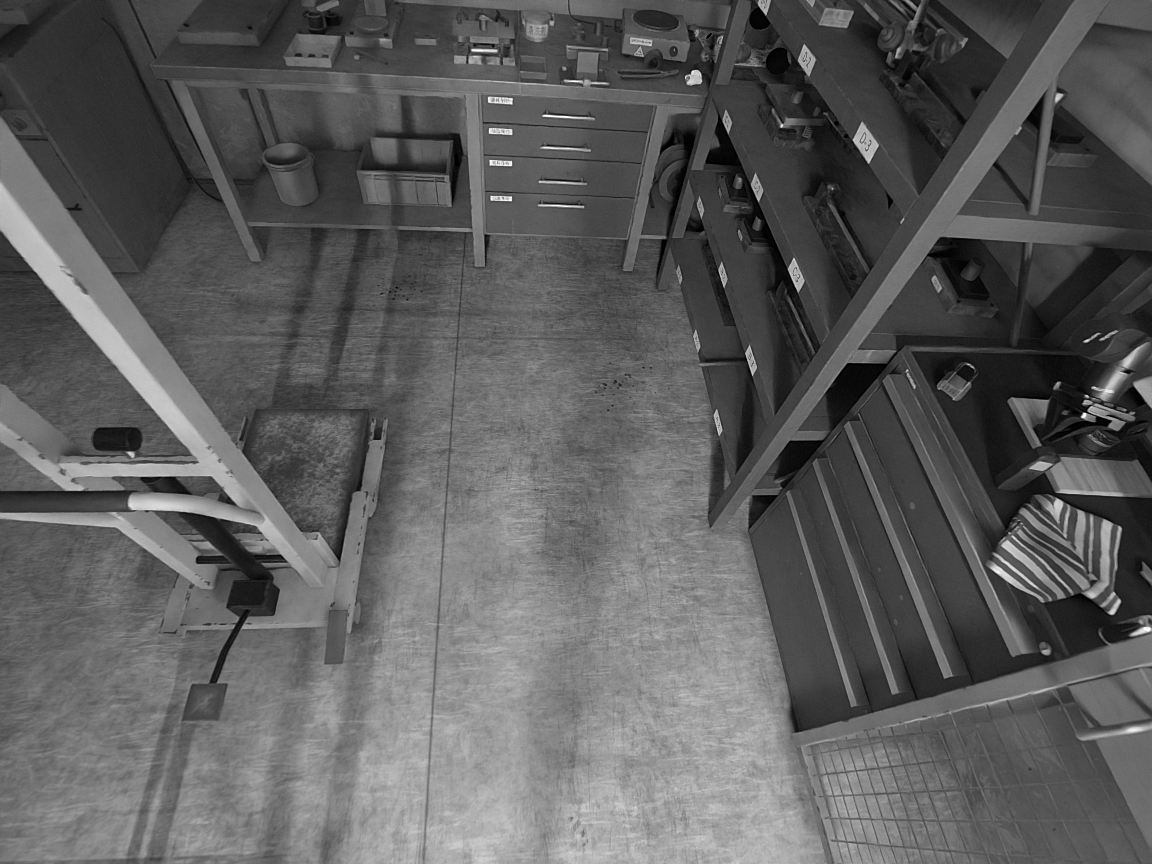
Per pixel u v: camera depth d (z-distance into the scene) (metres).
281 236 2.648
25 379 2.057
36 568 1.672
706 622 1.781
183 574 1.427
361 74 1.882
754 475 1.658
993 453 1.051
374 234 2.716
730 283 1.790
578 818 1.450
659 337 2.491
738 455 1.798
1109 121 1.167
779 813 1.495
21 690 1.483
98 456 0.993
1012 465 0.971
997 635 0.948
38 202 0.593
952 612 1.051
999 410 1.117
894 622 1.214
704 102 2.038
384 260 2.615
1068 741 1.260
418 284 2.543
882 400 1.259
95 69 2.116
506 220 2.449
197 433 0.923
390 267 2.591
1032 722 1.355
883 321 1.269
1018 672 0.866
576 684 1.640
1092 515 0.980
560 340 2.424
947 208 0.916
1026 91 0.758
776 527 1.769
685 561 1.894
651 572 1.860
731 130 1.764
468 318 2.449
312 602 1.538
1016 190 1.001
